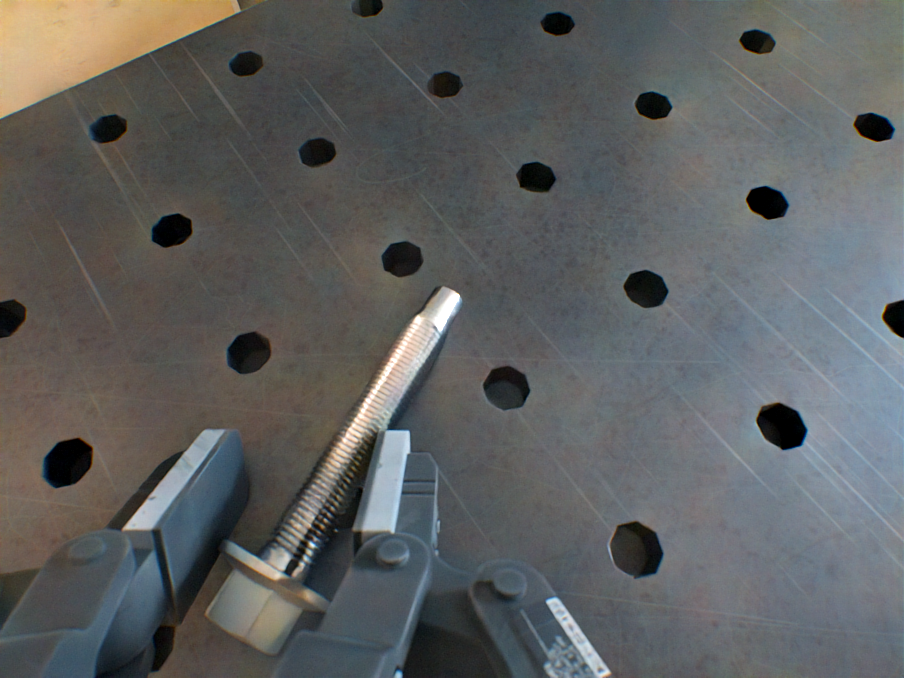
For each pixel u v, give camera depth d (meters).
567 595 0.134
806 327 0.162
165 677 0.128
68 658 0.074
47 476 0.149
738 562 0.137
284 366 0.158
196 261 0.173
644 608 0.133
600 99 0.198
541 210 0.179
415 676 0.091
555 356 0.159
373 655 0.070
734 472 0.146
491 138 0.191
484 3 0.219
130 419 0.153
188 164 0.188
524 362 0.158
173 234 0.187
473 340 0.161
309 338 0.162
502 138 0.191
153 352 0.160
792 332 0.161
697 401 0.153
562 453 0.148
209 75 0.204
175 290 0.169
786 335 0.161
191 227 0.186
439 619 0.087
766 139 0.190
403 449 0.124
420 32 0.213
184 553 0.110
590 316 0.164
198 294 0.168
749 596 0.134
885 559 0.137
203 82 0.203
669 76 0.202
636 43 0.209
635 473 0.146
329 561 0.138
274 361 0.159
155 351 0.161
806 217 0.177
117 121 0.200
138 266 0.172
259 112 0.197
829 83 0.200
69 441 0.152
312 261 0.172
